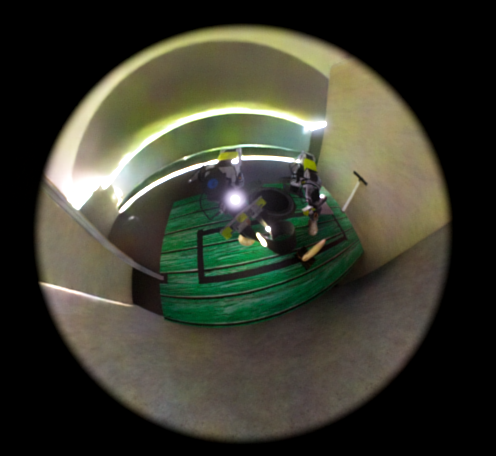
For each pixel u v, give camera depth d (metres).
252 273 0.440
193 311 0.337
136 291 0.838
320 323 0.288
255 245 0.512
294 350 0.162
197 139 3.826
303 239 0.520
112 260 0.414
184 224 0.599
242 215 0.262
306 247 0.493
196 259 0.478
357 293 0.258
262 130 3.961
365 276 0.332
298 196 0.723
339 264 0.414
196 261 0.472
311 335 0.221
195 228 0.578
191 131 3.148
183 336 0.366
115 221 2.126
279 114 2.618
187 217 0.629
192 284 0.410
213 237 0.542
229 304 0.367
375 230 0.270
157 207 1.923
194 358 0.137
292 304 0.349
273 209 0.465
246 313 0.344
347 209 0.625
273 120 3.165
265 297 0.380
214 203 0.685
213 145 4.540
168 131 2.355
